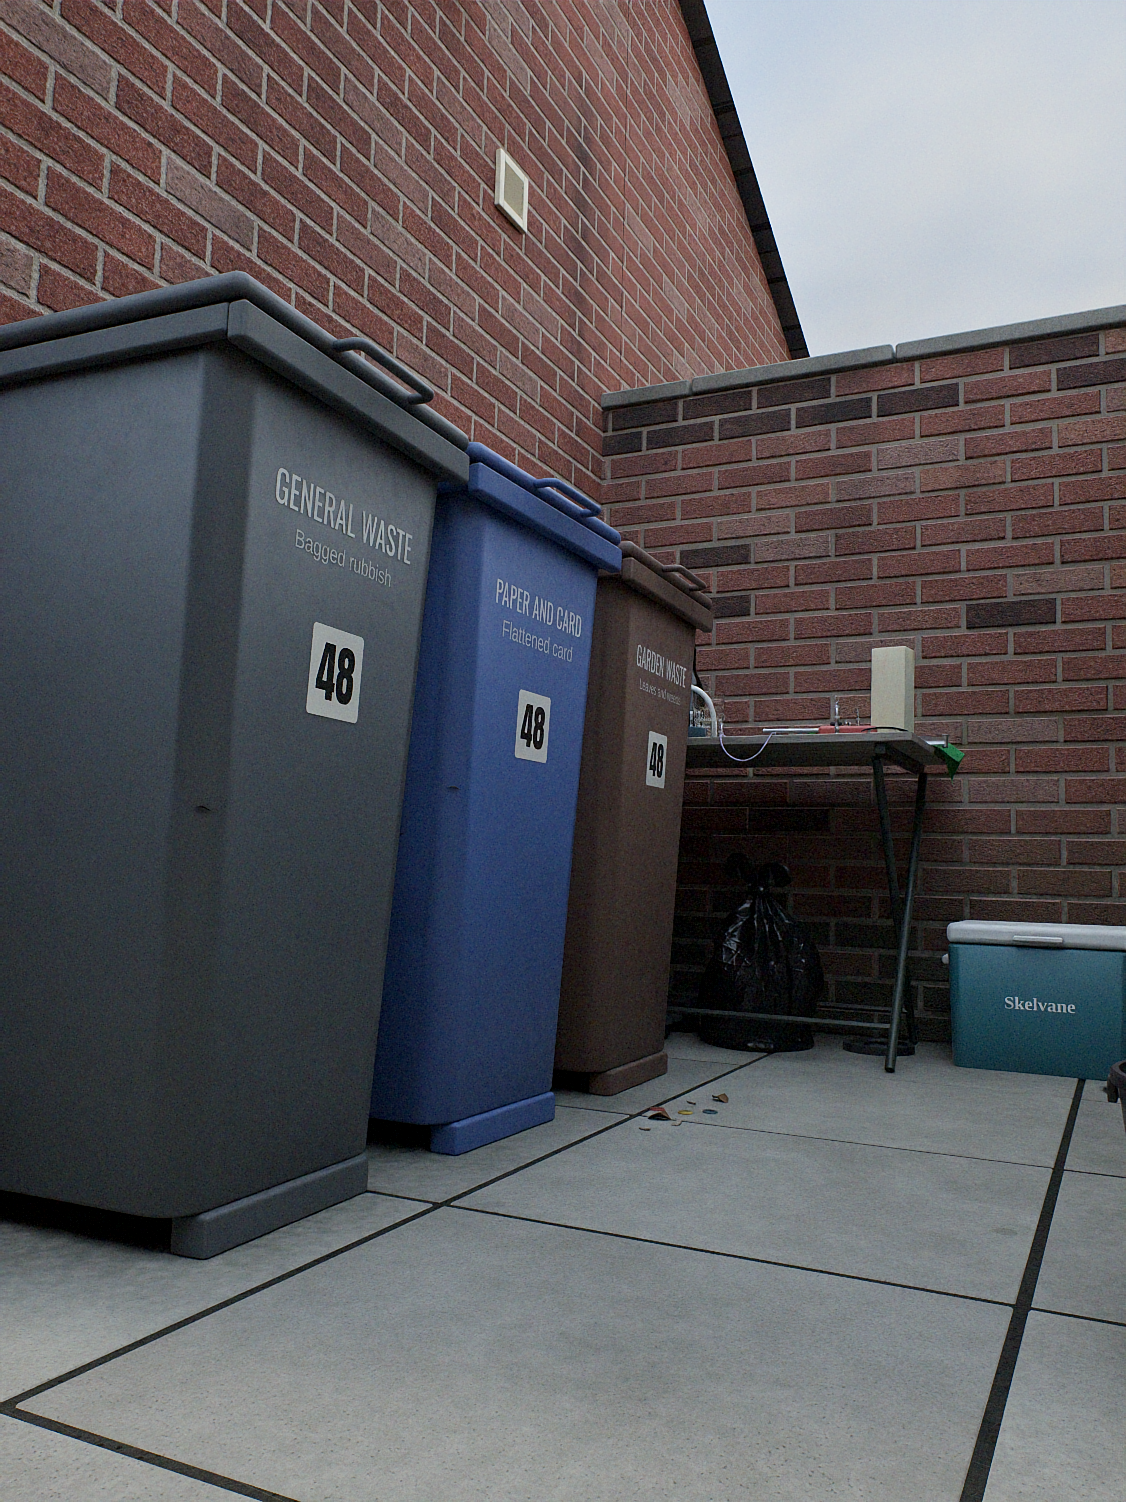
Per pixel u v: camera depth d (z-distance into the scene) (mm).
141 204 1871
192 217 1974
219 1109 1204
